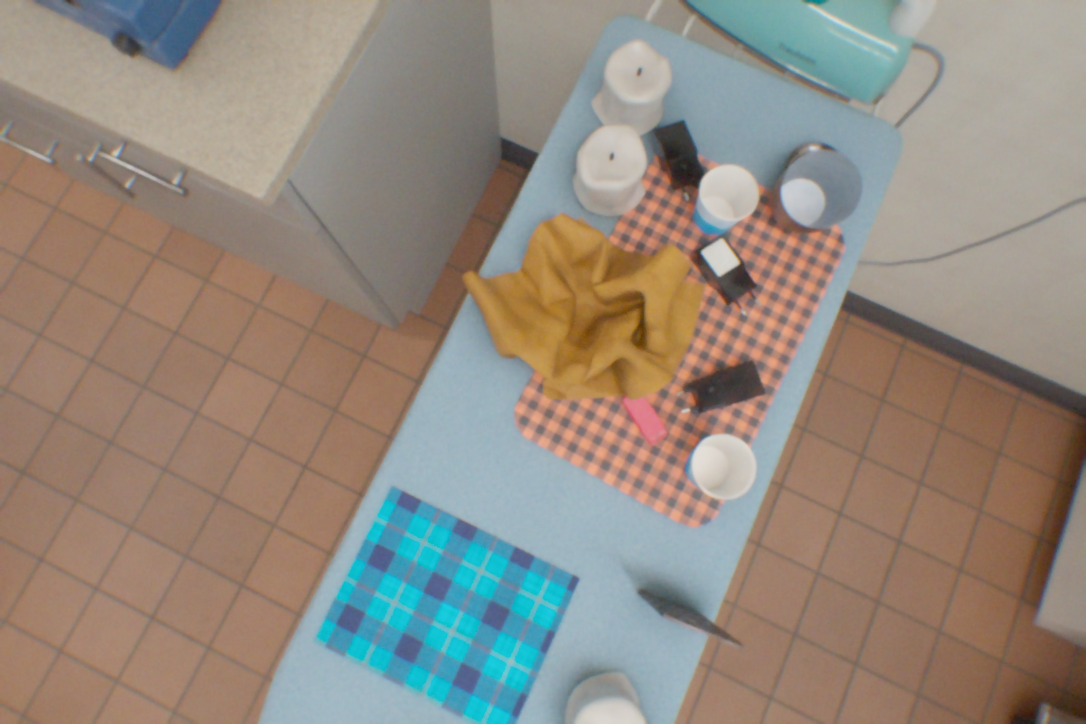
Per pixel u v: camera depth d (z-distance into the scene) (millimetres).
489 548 651
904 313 1521
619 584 646
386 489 662
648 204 718
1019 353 1455
